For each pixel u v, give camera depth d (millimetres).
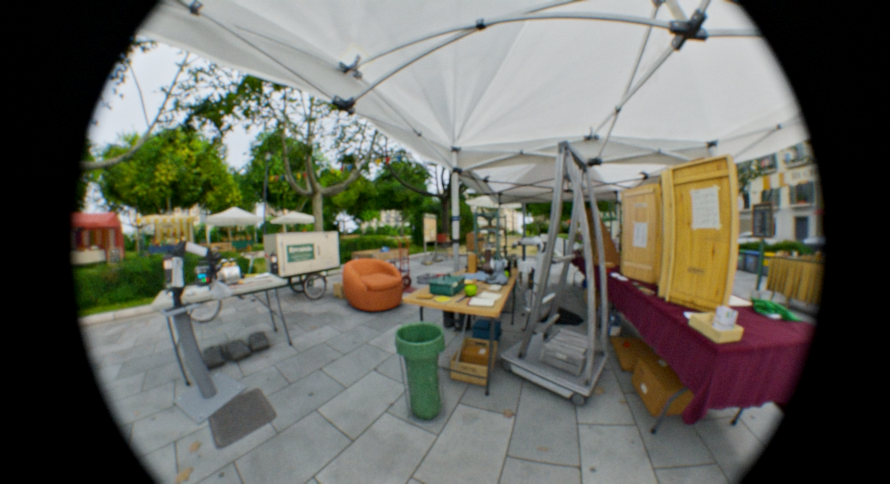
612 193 3745
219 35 246
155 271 1547
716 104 600
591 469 485
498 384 1285
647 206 1166
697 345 398
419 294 1295
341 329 2138
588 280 977
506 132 1797
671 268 761
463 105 1480
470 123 1774
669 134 1115
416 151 1549
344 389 1166
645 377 818
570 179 1072
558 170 1077
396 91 1119
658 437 482
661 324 681
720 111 613
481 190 3550
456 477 582
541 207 30374
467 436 838
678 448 366
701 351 371
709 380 288
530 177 4067
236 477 306
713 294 497
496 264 1544
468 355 1535
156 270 1537
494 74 1218
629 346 1334
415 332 1106
